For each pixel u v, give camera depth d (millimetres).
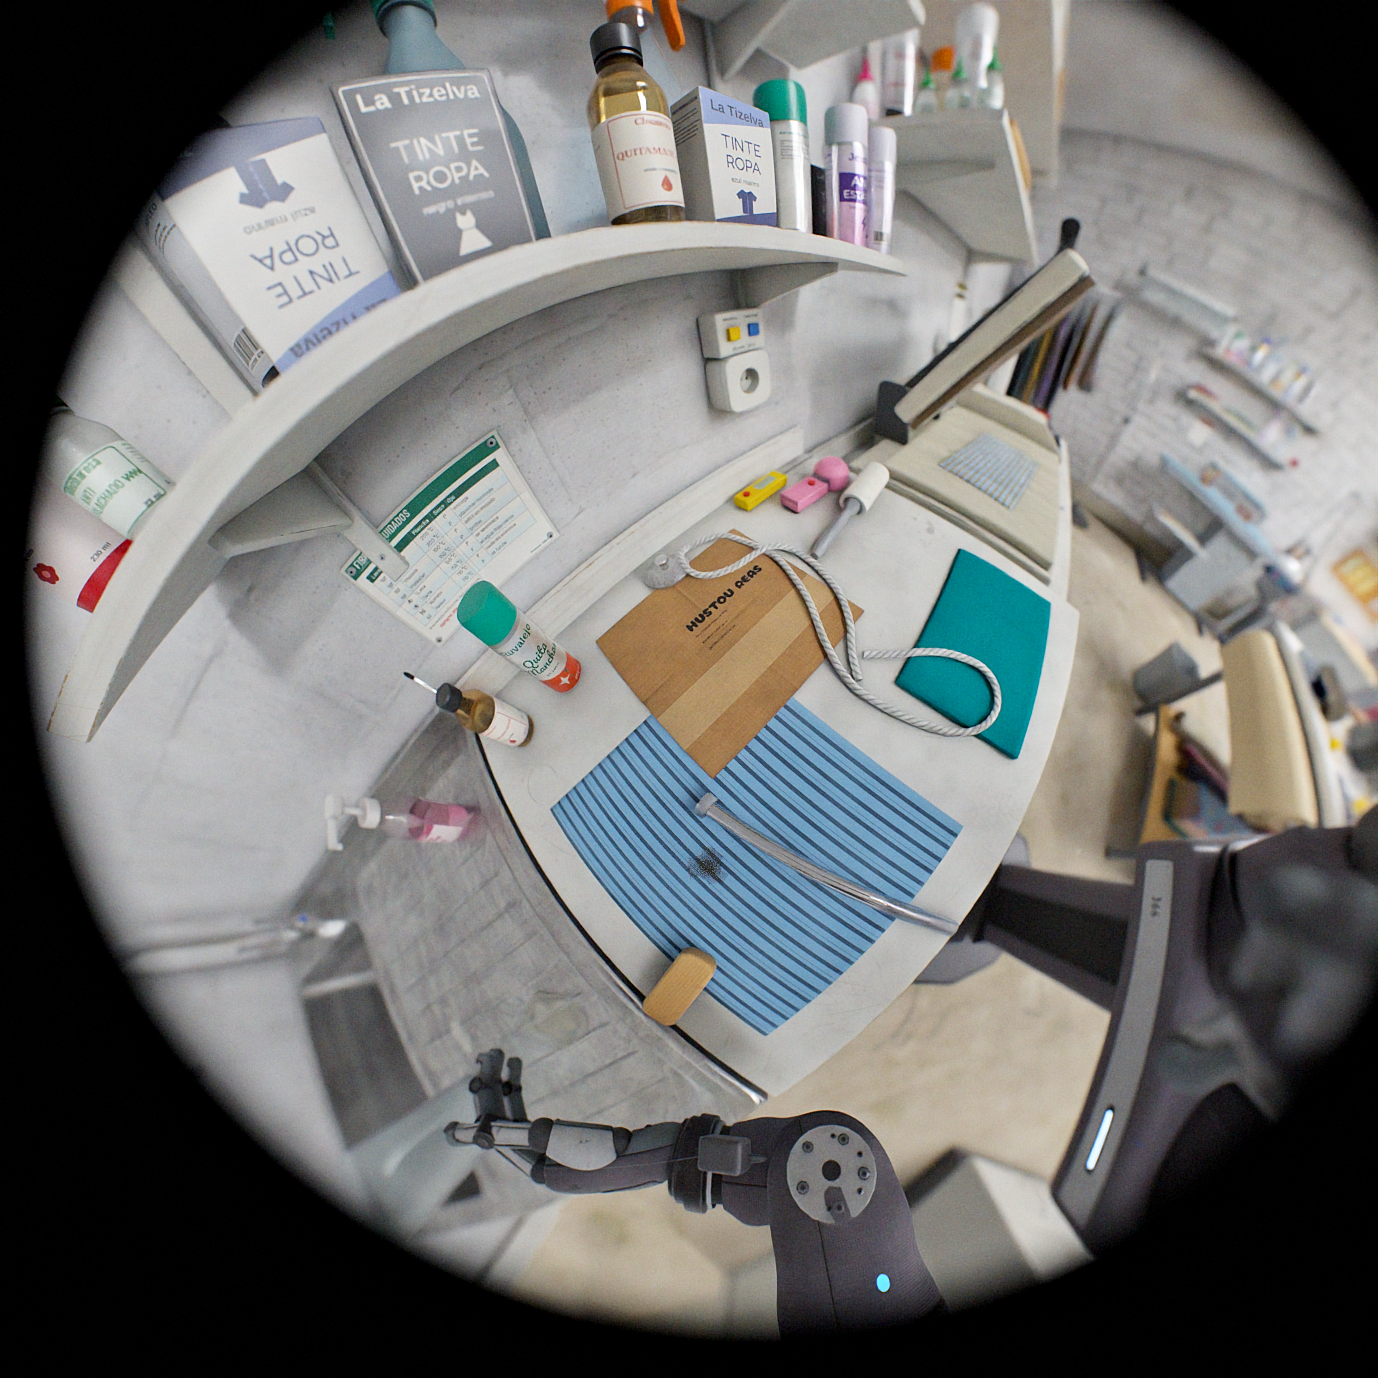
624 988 147
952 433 625
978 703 287
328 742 136
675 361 305
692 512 471
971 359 285
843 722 306
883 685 323
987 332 240
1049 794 819
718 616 384
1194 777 421
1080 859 610
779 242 128
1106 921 173
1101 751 841
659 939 186
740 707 320
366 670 176
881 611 375
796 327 387
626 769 290
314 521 75
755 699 324
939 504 499
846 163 99
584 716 326
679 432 381
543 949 165
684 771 288
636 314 230
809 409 546
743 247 119
